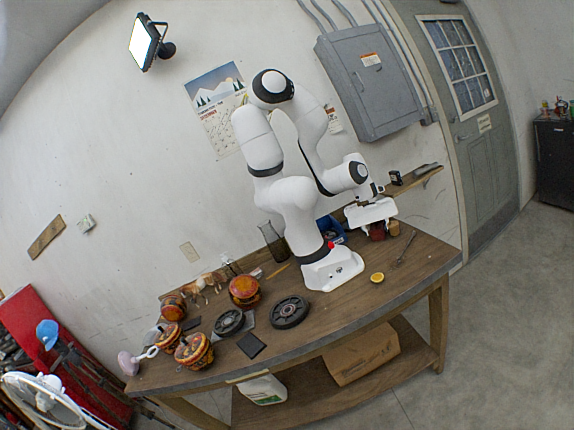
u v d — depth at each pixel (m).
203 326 0.798
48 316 1.014
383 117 0.848
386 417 0.748
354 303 0.573
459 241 1.254
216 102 0.885
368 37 0.732
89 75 0.743
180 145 0.923
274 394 0.886
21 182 0.822
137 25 0.560
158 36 0.585
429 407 0.668
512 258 1.035
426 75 0.901
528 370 0.435
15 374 0.346
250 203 1.034
